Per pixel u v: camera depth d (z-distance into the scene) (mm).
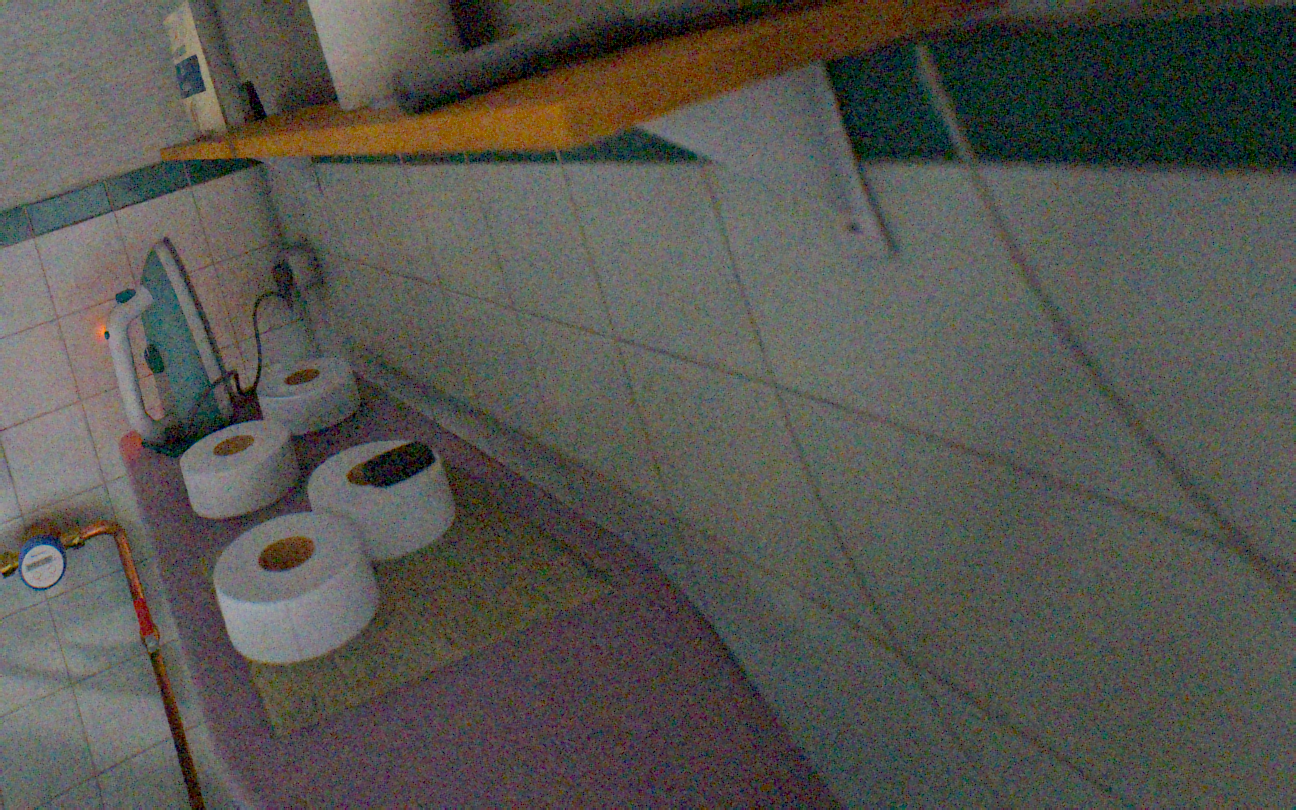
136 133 1581
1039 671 493
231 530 939
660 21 487
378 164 1068
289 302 1461
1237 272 370
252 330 1583
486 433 994
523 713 581
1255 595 415
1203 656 439
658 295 637
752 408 580
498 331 894
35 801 1454
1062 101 381
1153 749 474
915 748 578
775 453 574
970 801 566
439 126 438
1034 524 457
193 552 917
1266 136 352
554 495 879
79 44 1575
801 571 591
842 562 559
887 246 454
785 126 462
